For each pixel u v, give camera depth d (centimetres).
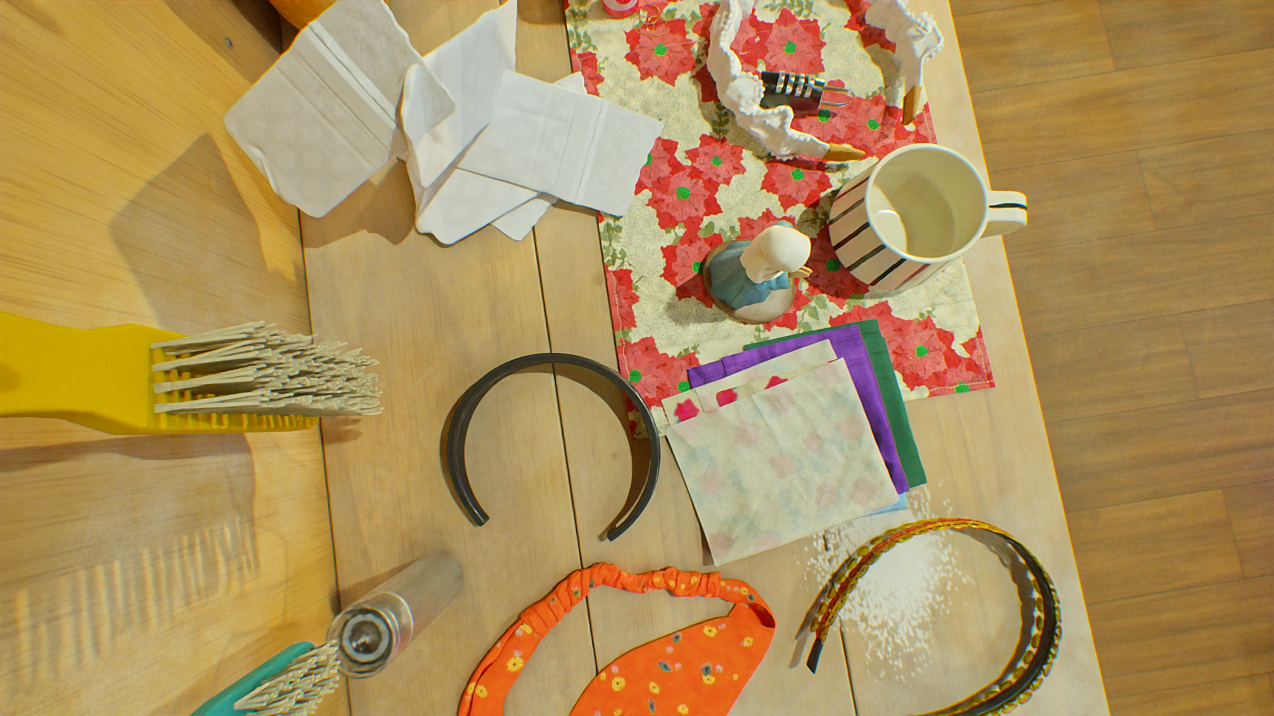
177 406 23.1
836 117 48.1
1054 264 136.8
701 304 46.6
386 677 44.3
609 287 46.8
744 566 45.0
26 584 22.8
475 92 41.2
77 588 24.8
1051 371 134.4
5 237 24.0
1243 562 130.0
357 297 47.2
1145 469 132.1
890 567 44.9
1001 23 142.8
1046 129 140.1
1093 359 134.6
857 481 43.4
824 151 45.3
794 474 44.0
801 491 43.7
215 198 37.8
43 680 22.8
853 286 46.7
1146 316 135.5
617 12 48.2
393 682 44.2
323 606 42.8
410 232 47.7
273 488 39.1
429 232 47.0
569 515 45.4
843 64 48.6
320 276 47.4
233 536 34.6
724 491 44.8
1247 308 135.6
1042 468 45.6
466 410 43.5
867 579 44.8
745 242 43.7
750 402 44.3
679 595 43.8
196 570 31.4
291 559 39.9
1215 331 135.1
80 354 20.1
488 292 47.2
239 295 38.7
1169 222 137.7
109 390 21.1
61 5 28.5
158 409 23.0
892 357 46.1
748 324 46.4
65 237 26.7
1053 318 135.6
